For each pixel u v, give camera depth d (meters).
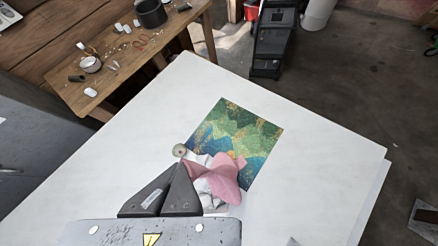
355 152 0.615
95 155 0.784
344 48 1.773
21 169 0.780
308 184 0.592
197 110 0.809
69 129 0.857
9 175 0.755
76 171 0.762
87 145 0.818
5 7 0.700
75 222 0.115
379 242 1.044
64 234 0.108
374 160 0.594
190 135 0.754
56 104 0.911
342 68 1.664
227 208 0.503
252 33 2.029
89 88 0.776
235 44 2.065
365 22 1.893
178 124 0.790
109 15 1.041
